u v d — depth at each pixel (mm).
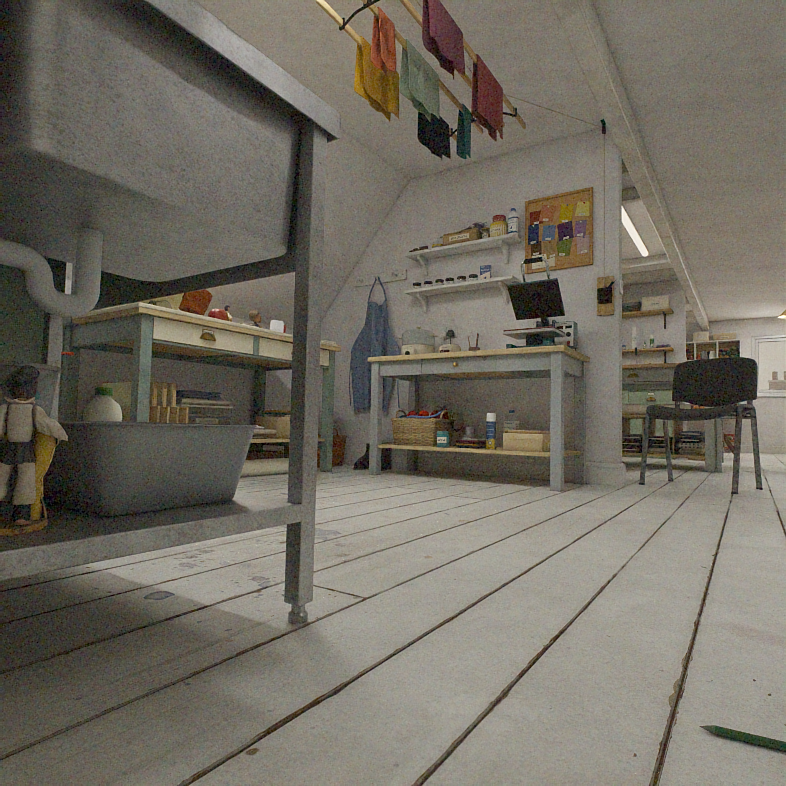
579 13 2278
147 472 763
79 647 787
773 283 6865
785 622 956
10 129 605
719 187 4201
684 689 699
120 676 700
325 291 4413
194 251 953
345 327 4466
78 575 1149
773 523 1997
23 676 694
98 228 848
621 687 701
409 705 644
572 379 3405
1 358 1401
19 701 633
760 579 1232
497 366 3093
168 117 735
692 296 7025
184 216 790
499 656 787
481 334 3774
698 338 9199
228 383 3906
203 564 1252
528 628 899
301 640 828
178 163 750
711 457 4438
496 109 2577
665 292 6855
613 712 639
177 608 956
